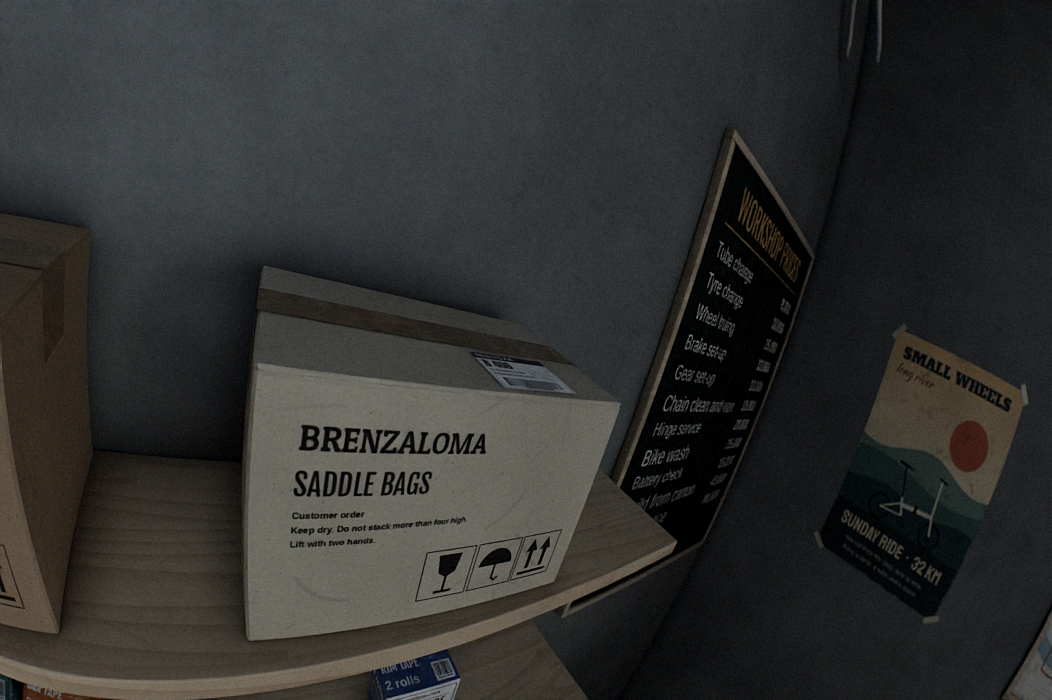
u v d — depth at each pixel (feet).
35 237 0.559
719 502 4.720
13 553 0.364
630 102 1.869
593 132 1.797
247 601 0.747
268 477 0.706
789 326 4.298
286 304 0.916
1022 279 2.450
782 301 3.887
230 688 0.679
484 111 1.459
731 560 4.771
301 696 1.611
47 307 0.526
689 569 5.161
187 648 0.666
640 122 1.952
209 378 1.152
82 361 0.791
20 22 0.417
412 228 1.447
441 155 1.420
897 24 3.458
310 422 0.729
